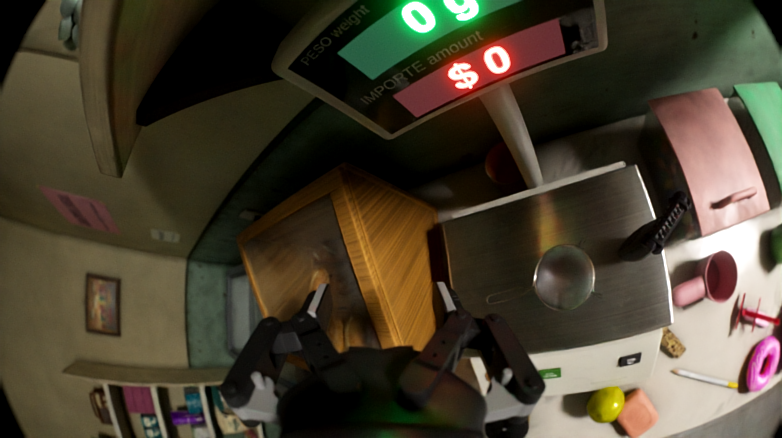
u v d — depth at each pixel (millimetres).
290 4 154
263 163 431
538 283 274
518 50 110
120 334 728
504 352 100
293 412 70
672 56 132
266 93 268
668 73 165
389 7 87
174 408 859
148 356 853
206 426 822
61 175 187
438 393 82
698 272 176
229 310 1368
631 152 289
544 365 281
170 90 90
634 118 281
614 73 215
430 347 100
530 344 278
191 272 1259
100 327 617
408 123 180
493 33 101
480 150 453
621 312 211
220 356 1271
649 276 194
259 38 148
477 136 408
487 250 342
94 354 522
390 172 525
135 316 858
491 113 184
